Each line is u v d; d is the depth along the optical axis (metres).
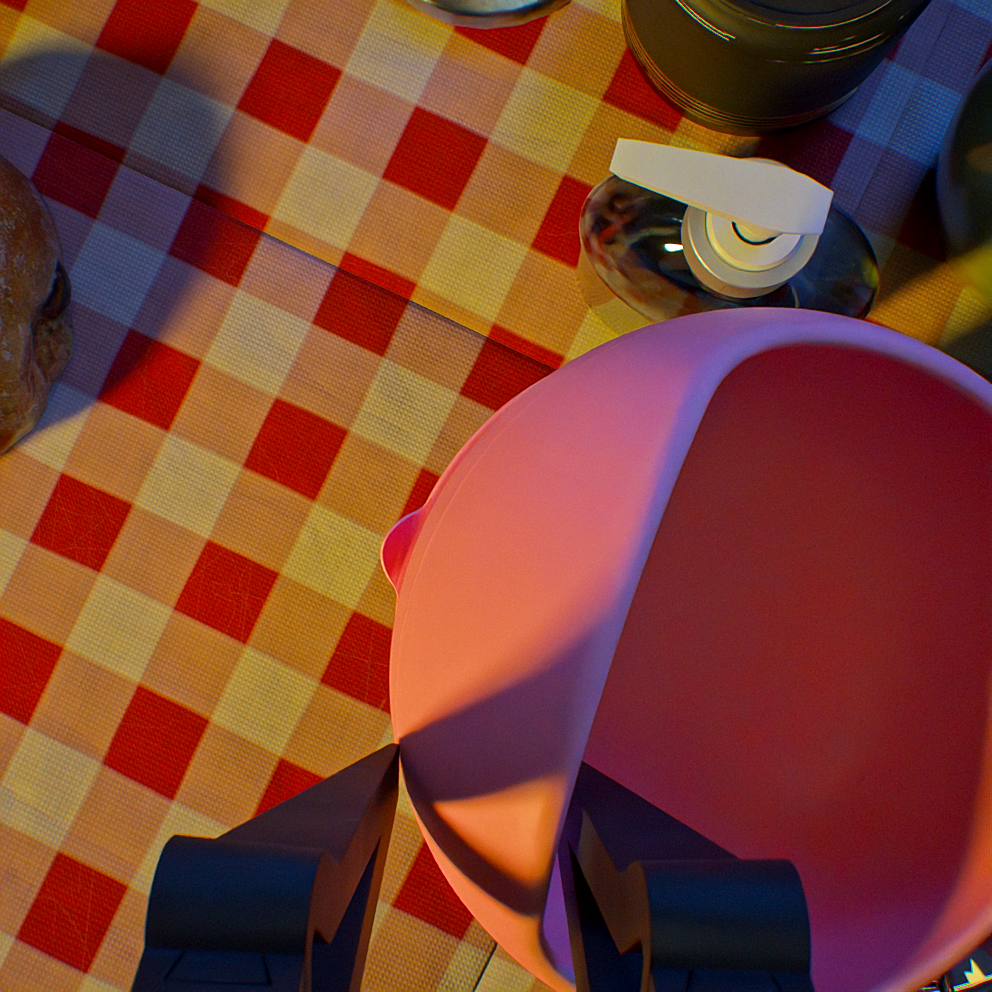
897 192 0.471
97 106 0.479
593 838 0.237
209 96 0.478
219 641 0.479
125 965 0.474
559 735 0.238
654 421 0.247
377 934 0.475
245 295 0.478
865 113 0.471
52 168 0.480
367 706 0.478
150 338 0.479
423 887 0.476
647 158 0.299
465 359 0.476
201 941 0.198
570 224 0.474
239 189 0.478
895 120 0.470
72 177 0.480
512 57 0.474
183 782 0.478
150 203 0.479
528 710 0.241
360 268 0.477
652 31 0.419
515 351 0.475
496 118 0.475
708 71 0.409
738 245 0.326
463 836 0.256
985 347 0.470
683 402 0.249
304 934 0.198
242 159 0.478
